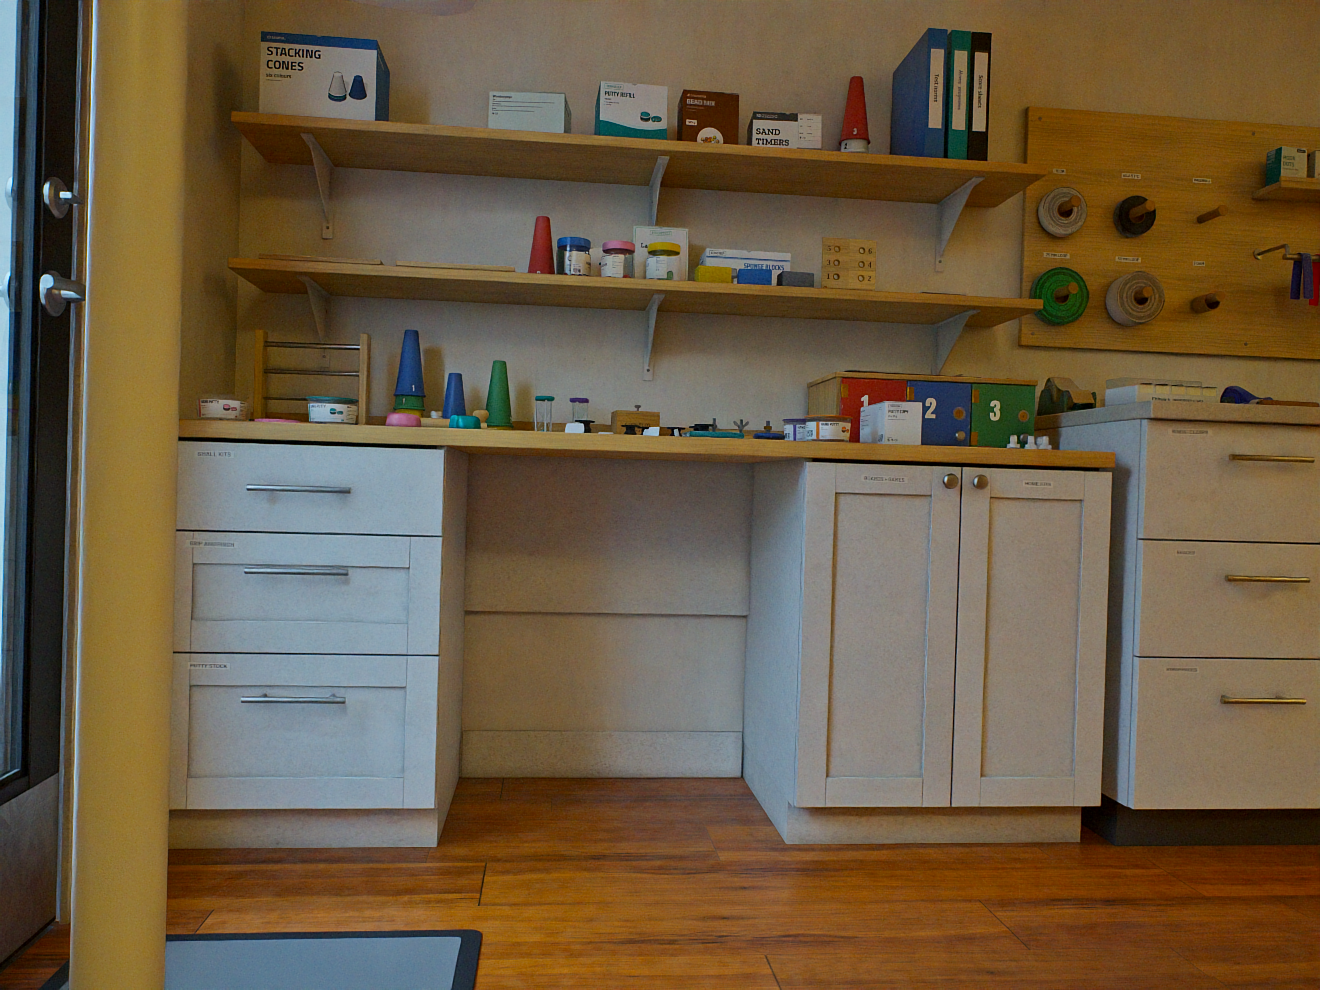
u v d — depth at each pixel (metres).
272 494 1.824
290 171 2.342
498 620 2.405
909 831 2.031
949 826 2.039
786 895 1.751
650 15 2.425
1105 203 2.529
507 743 2.397
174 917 1.592
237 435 1.808
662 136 2.224
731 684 2.466
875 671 1.953
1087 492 1.986
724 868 1.867
